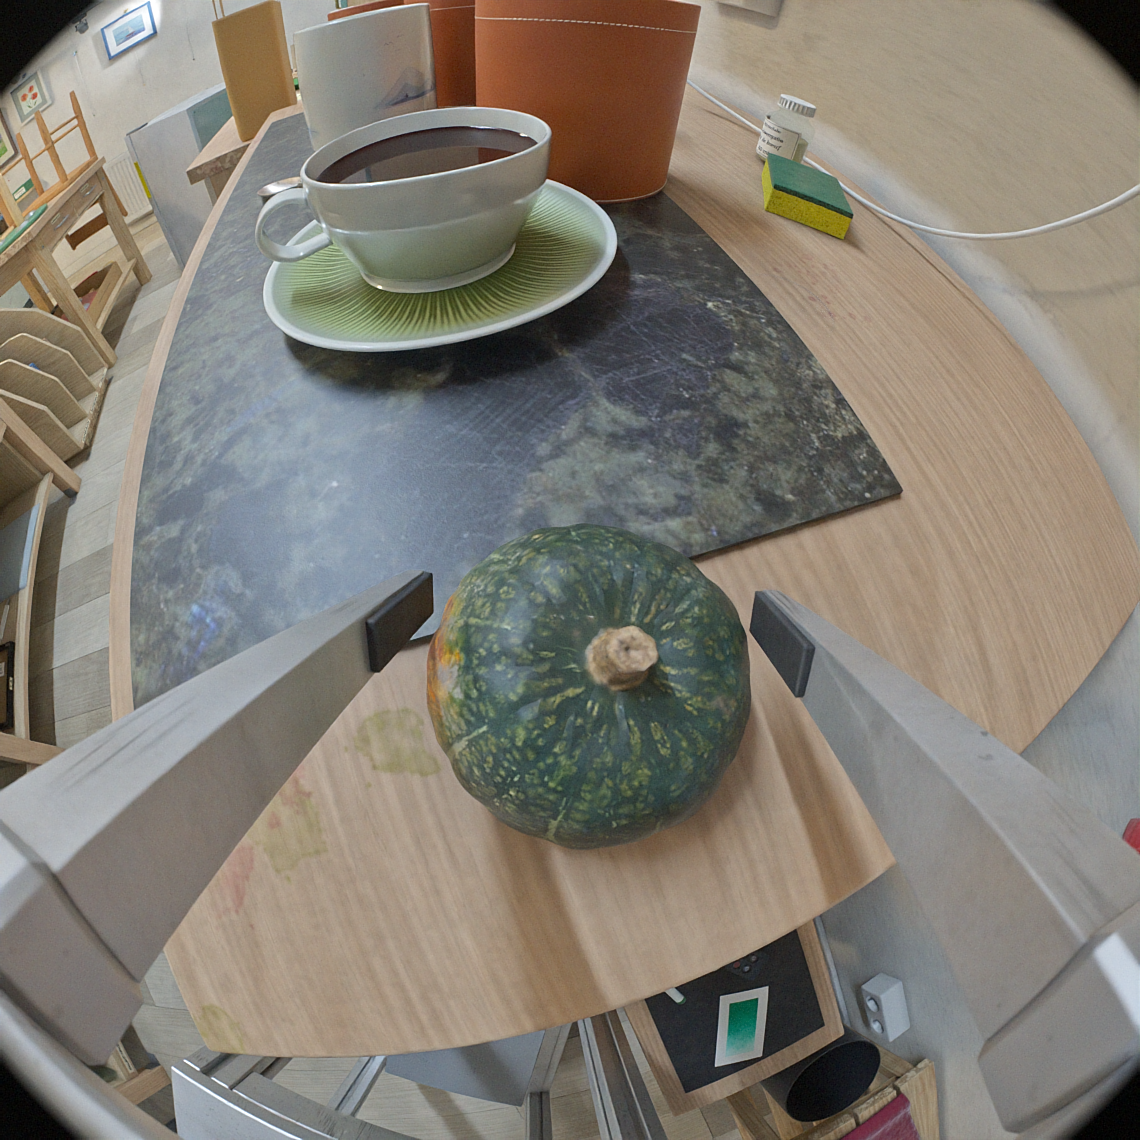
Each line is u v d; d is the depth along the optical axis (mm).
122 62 711
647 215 229
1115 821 210
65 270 1661
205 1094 122
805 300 215
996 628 153
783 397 180
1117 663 224
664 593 97
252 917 102
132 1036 522
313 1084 606
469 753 90
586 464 160
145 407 167
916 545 164
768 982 419
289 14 1081
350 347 153
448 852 118
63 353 974
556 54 142
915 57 175
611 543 102
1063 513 183
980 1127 217
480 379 172
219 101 833
